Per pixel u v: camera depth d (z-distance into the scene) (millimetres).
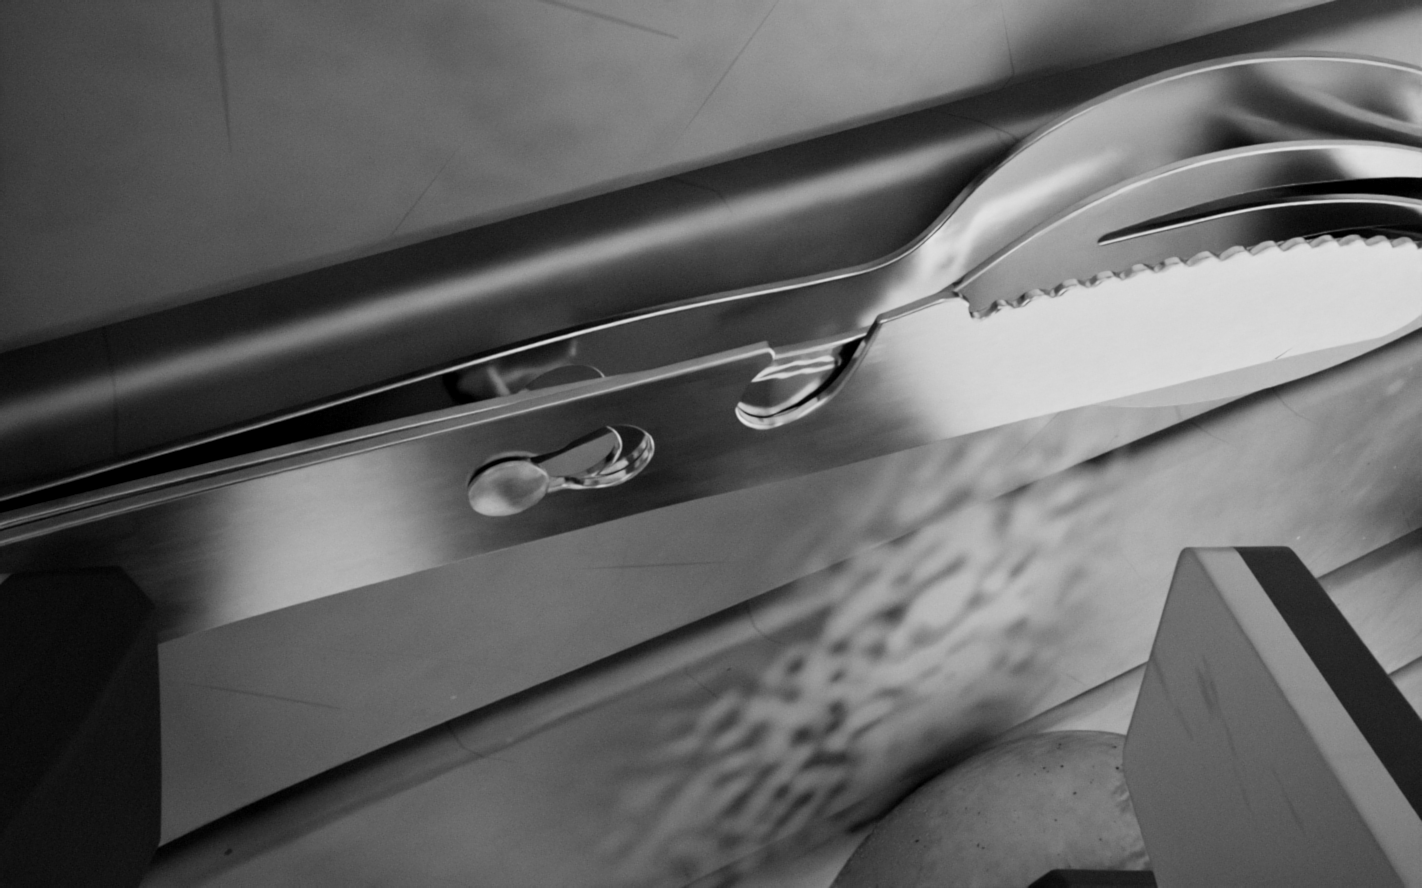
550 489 100
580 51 90
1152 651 88
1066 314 112
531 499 98
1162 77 109
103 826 65
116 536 85
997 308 108
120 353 90
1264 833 72
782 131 103
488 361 97
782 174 110
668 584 132
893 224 116
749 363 100
